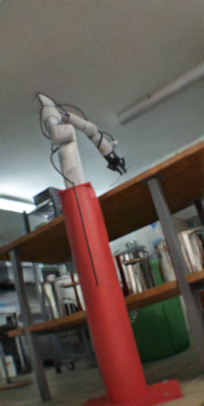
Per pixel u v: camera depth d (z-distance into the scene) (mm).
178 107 3559
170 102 3444
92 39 2447
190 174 1543
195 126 4005
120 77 2927
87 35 2398
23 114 3065
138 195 1619
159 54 2755
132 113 3305
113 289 1288
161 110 3542
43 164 3970
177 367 1730
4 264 4848
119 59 2715
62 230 1808
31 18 2124
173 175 1505
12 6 1983
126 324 1252
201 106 3634
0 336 2766
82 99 3085
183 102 3493
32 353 1701
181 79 3041
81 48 2508
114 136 3797
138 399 1114
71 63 2633
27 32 2230
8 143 3413
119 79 2949
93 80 2884
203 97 3482
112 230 2024
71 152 1522
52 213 4220
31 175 4133
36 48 2394
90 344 3371
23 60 2469
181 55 2816
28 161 3827
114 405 1108
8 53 2362
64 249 2146
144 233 5899
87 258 1323
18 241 1841
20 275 1859
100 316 1243
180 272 1326
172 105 3501
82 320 1743
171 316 2541
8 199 4494
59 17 2179
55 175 4286
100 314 1246
